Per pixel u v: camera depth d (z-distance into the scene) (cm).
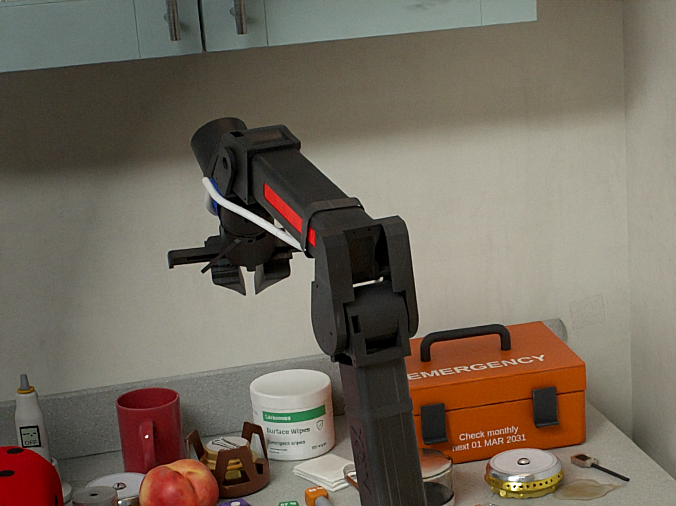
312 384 245.0
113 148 238.3
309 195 177.3
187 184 243.1
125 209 241.4
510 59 253.0
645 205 259.6
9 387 243.6
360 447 176.2
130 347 247.5
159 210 243.0
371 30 216.5
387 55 246.9
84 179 238.3
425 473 224.2
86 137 236.7
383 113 249.2
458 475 238.0
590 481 234.7
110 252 242.5
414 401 236.2
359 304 172.1
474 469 239.7
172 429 239.6
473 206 258.0
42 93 233.1
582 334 270.3
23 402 229.6
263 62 241.4
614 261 268.3
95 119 236.4
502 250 261.7
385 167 251.8
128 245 243.0
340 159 249.2
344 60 245.1
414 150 252.4
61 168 236.9
